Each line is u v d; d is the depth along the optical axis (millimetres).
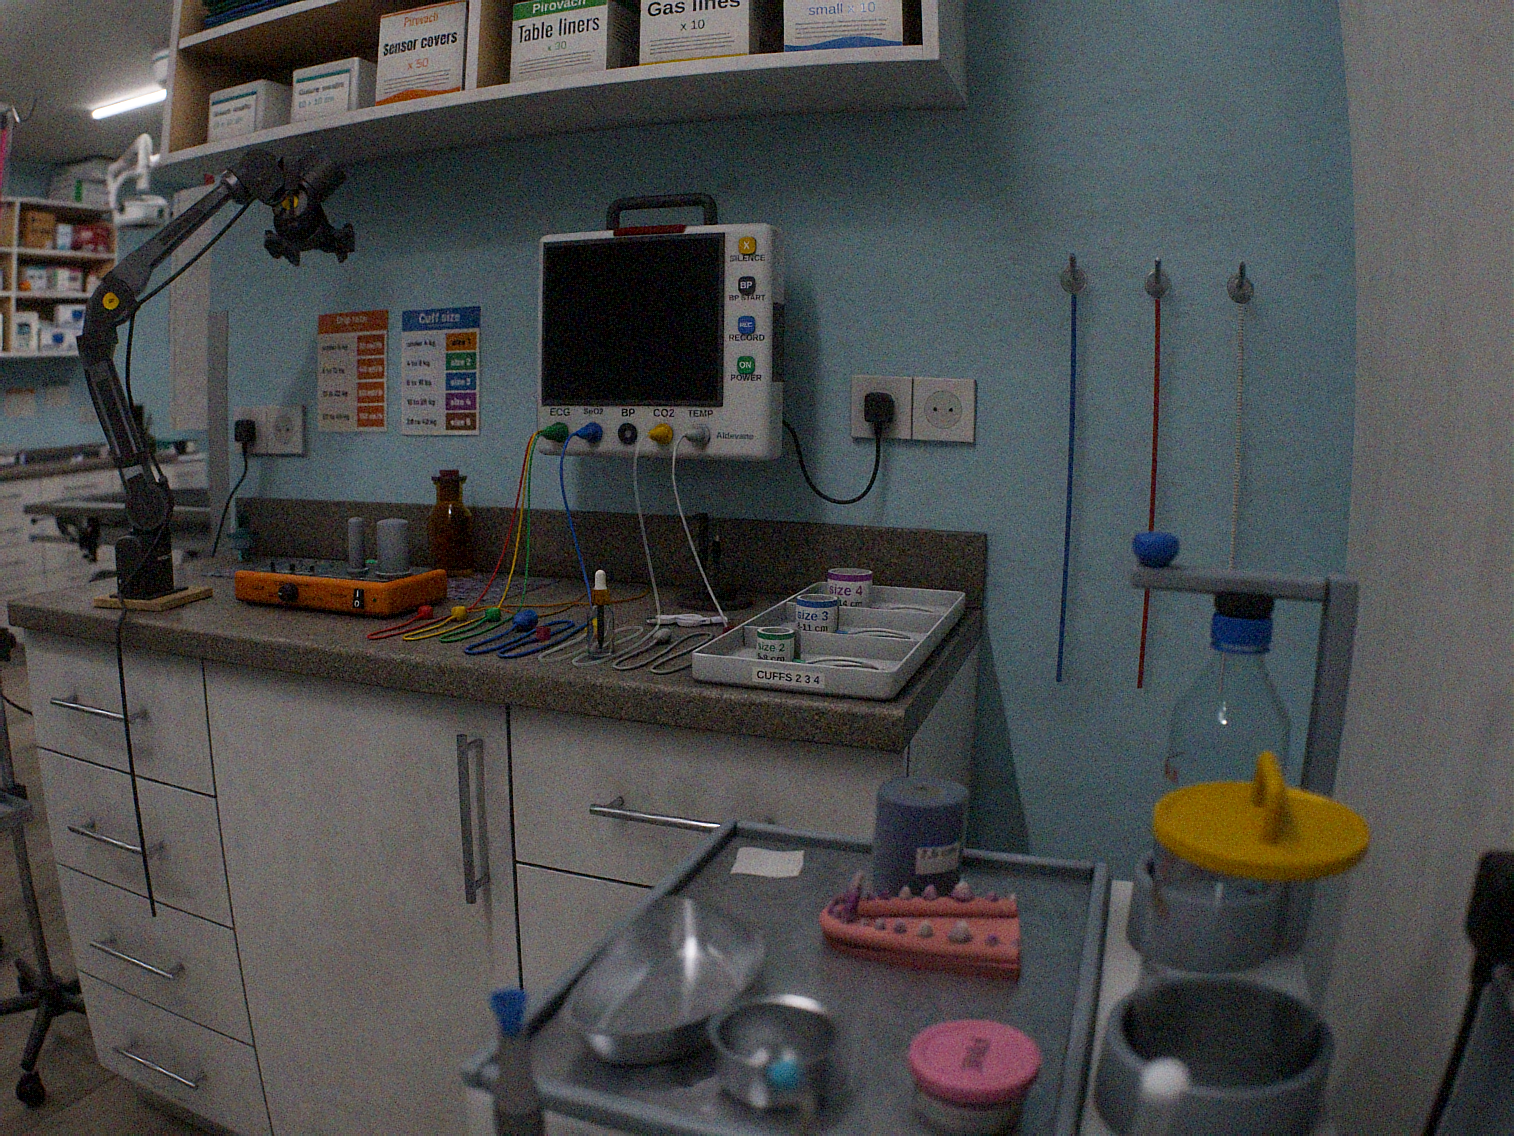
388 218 1755
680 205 1445
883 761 1051
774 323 1406
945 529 1516
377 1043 1347
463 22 1433
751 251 1381
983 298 1450
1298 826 475
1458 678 721
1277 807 454
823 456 1562
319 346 1836
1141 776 1466
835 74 1280
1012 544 1487
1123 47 1322
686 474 1637
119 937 1523
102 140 4748
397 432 1805
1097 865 800
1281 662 1375
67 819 1524
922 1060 516
